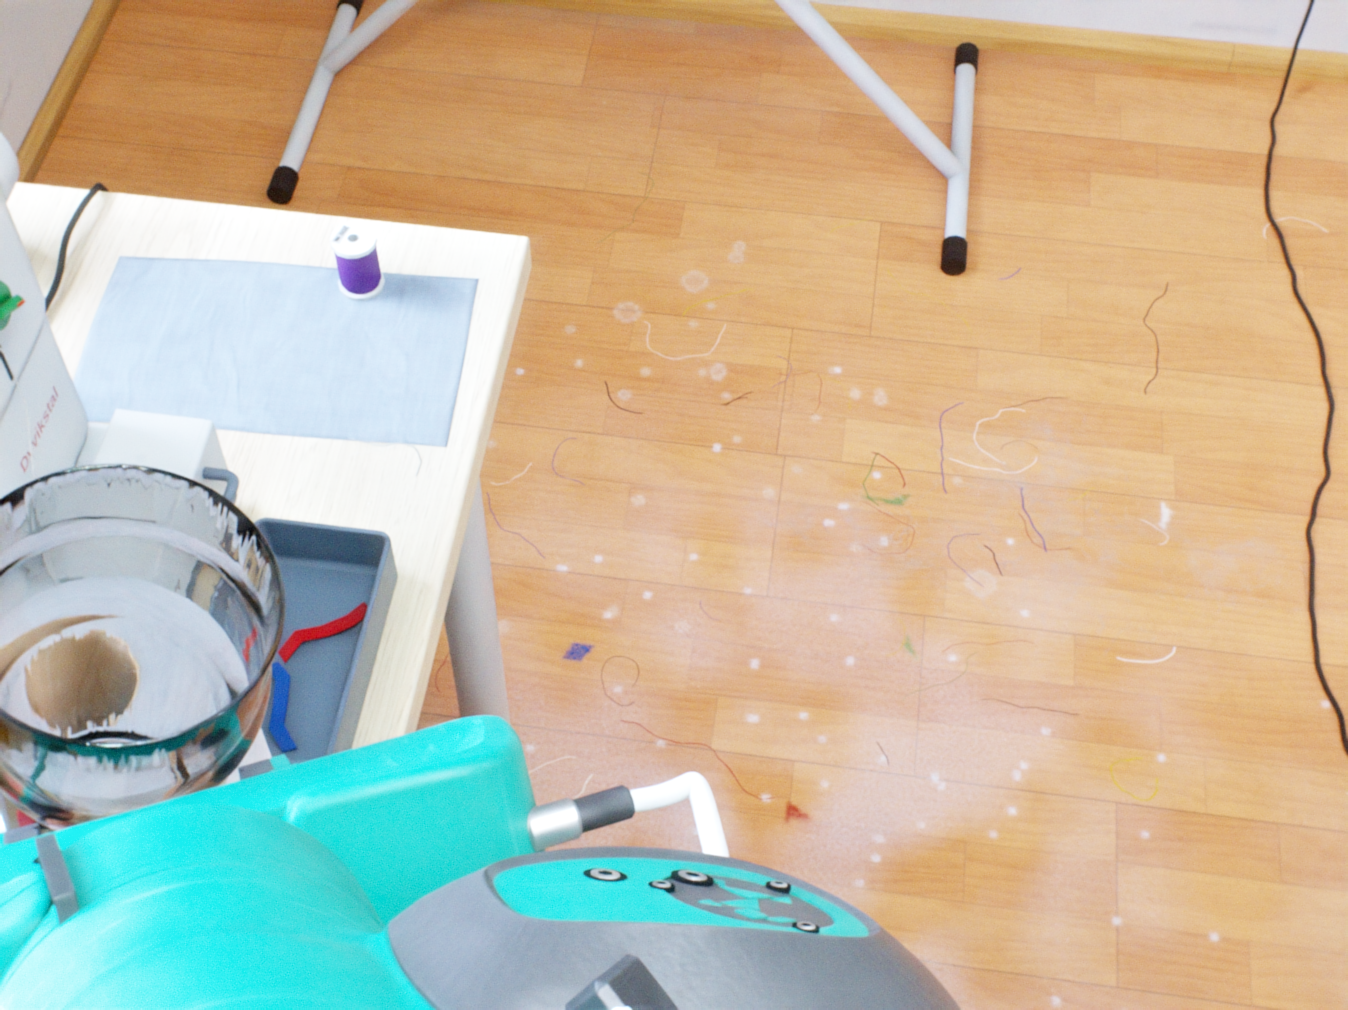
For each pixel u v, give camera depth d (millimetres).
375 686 994
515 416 2063
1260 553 1953
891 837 1757
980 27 2410
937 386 2089
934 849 1750
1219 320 2149
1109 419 2061
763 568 1941
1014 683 1858
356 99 2374
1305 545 1959
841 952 309
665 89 2386
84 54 2390
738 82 2394
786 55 2425
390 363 1130
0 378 877
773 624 1900
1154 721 1832
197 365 1129
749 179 2287
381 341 1140
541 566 1942
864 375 2099
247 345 1138
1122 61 2417
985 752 1812
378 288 1162
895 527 1973
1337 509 1987
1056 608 1912
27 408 906
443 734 497
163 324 1148
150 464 983
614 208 2257
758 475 2014
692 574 1936
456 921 311
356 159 2308
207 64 2413
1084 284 2183
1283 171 2297
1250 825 1765
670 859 350
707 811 464
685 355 2116
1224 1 2333
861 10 2420
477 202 2263
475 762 444
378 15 2287
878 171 2296
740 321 2147
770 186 2280
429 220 2244
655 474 2015
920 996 315
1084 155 2313
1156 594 1922
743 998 296
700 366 2107
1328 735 1823
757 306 2161
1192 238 2228
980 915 1710
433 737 497
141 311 1155
